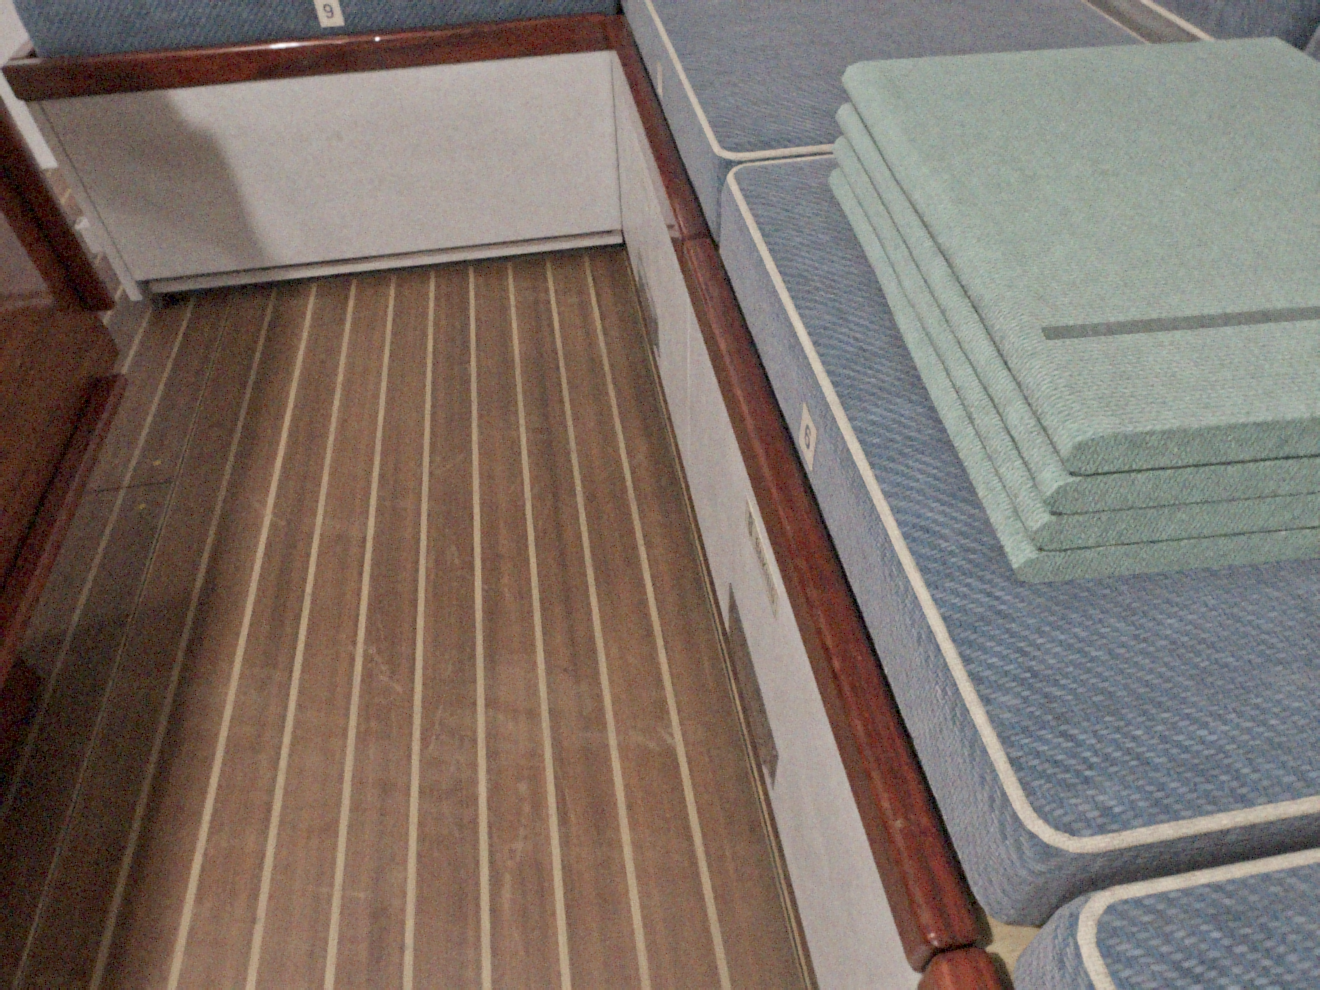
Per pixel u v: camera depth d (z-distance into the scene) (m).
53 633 0.984
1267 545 0.424
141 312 1.423
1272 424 0.363
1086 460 0.368
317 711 0.907
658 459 1.154
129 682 0.937
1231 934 0.317
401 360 1.316
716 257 0.779
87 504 1.124
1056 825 0.350
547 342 1.338
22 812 0.839
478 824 0.820
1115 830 0.348
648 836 0.808
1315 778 0.359
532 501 1.107
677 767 0.854
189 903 0.777
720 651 0.945
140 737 0.892
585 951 0.741
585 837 0.809
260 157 1.283
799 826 0.659
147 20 1.159
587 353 1.316
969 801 0.394
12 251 0.915
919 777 0.439
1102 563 0.422
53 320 0.973
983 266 0.443
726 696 0.907
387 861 0.798
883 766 0.442
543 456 1.163
